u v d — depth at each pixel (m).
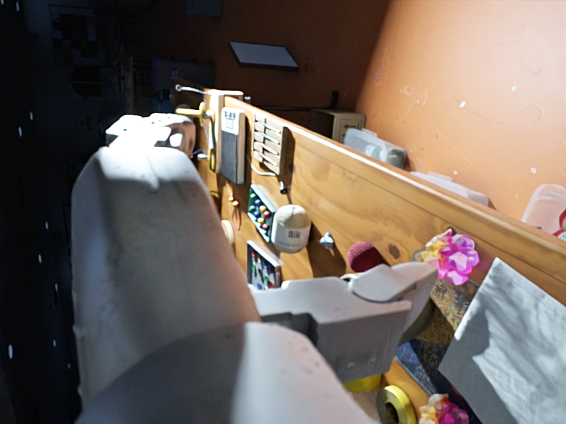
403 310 0.124
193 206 0.106
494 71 1.230
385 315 0.121
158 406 0.061
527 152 1.157
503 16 1.184
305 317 0.115
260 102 2.975
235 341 0.072
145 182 0.107
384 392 0.604
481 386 0.446
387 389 0.590
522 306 0.396
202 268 0.093
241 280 0.098
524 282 0.393
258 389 0.063
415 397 0.557
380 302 0.127
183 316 0.082
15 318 7.707
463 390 0.467
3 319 6.836
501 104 1.219
